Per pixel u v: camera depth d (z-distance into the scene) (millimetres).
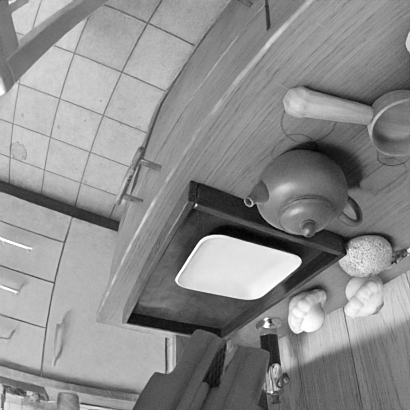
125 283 430
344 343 584
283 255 407
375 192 352
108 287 445
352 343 571
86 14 246
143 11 674
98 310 514
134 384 1094
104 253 1253
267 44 196
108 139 1035
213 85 333
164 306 495
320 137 278
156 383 78
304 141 279
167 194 303
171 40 789
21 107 764
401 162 317
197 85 422
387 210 383
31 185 1080
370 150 299
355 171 321
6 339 744
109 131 1007
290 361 676
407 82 237
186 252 380
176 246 366
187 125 363
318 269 424
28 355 817
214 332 593
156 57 824
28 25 534
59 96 805
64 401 880
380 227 411
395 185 346
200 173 289
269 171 259
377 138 268
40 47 181
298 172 250
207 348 97
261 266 426
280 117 253
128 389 1065
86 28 646
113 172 1177
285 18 186
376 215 388
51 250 1058
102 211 1351
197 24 766
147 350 1209
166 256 380
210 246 371
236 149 274
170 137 435
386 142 274
